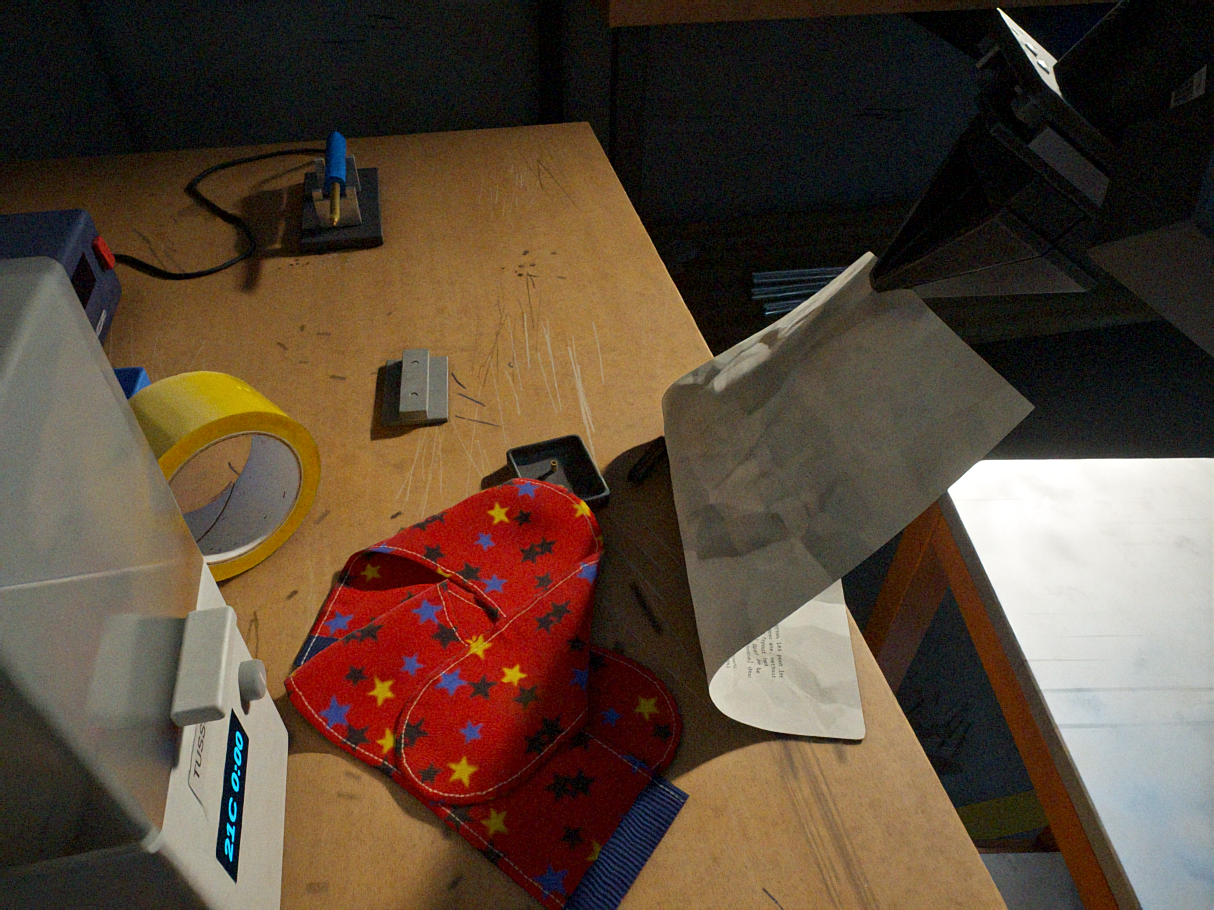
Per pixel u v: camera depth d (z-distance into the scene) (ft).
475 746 1.271
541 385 1.951
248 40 5.046
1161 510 1.774
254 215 2.518
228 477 1.711
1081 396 6.158
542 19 5.121
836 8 3.413
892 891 1.154
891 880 1.165
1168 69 0.864
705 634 1.319
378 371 1.977
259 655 1.407
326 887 1.143
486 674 1.362
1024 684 1.497
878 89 6.176
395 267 2.318
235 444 1.783
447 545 1.550
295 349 2.033
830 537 1.210
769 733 1.322
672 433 1.657
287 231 2.452
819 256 6.112
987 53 0.989
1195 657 1.508
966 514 1.754
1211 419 5.995
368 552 1.553
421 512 1.651
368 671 1.343
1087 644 1.523
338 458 1.758
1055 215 0.962
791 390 1.379
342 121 5.483
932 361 1.165
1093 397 6.152
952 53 6.114
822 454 1.273
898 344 1.212
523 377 1.971
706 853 1.186
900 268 1.177
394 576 1.523
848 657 1.420
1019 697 1.524
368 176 2.651
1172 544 1.704
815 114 6.198
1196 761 1.362
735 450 1.440
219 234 2.431
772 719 1.332
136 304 2.161
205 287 2.225
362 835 1.195
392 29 5.181
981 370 1.108
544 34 5.182
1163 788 1.328
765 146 6.283
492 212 2.562
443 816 1.209
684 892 1.148
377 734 1.297
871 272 1.276
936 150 6.639
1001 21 0.987
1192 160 0.719
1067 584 1.624
